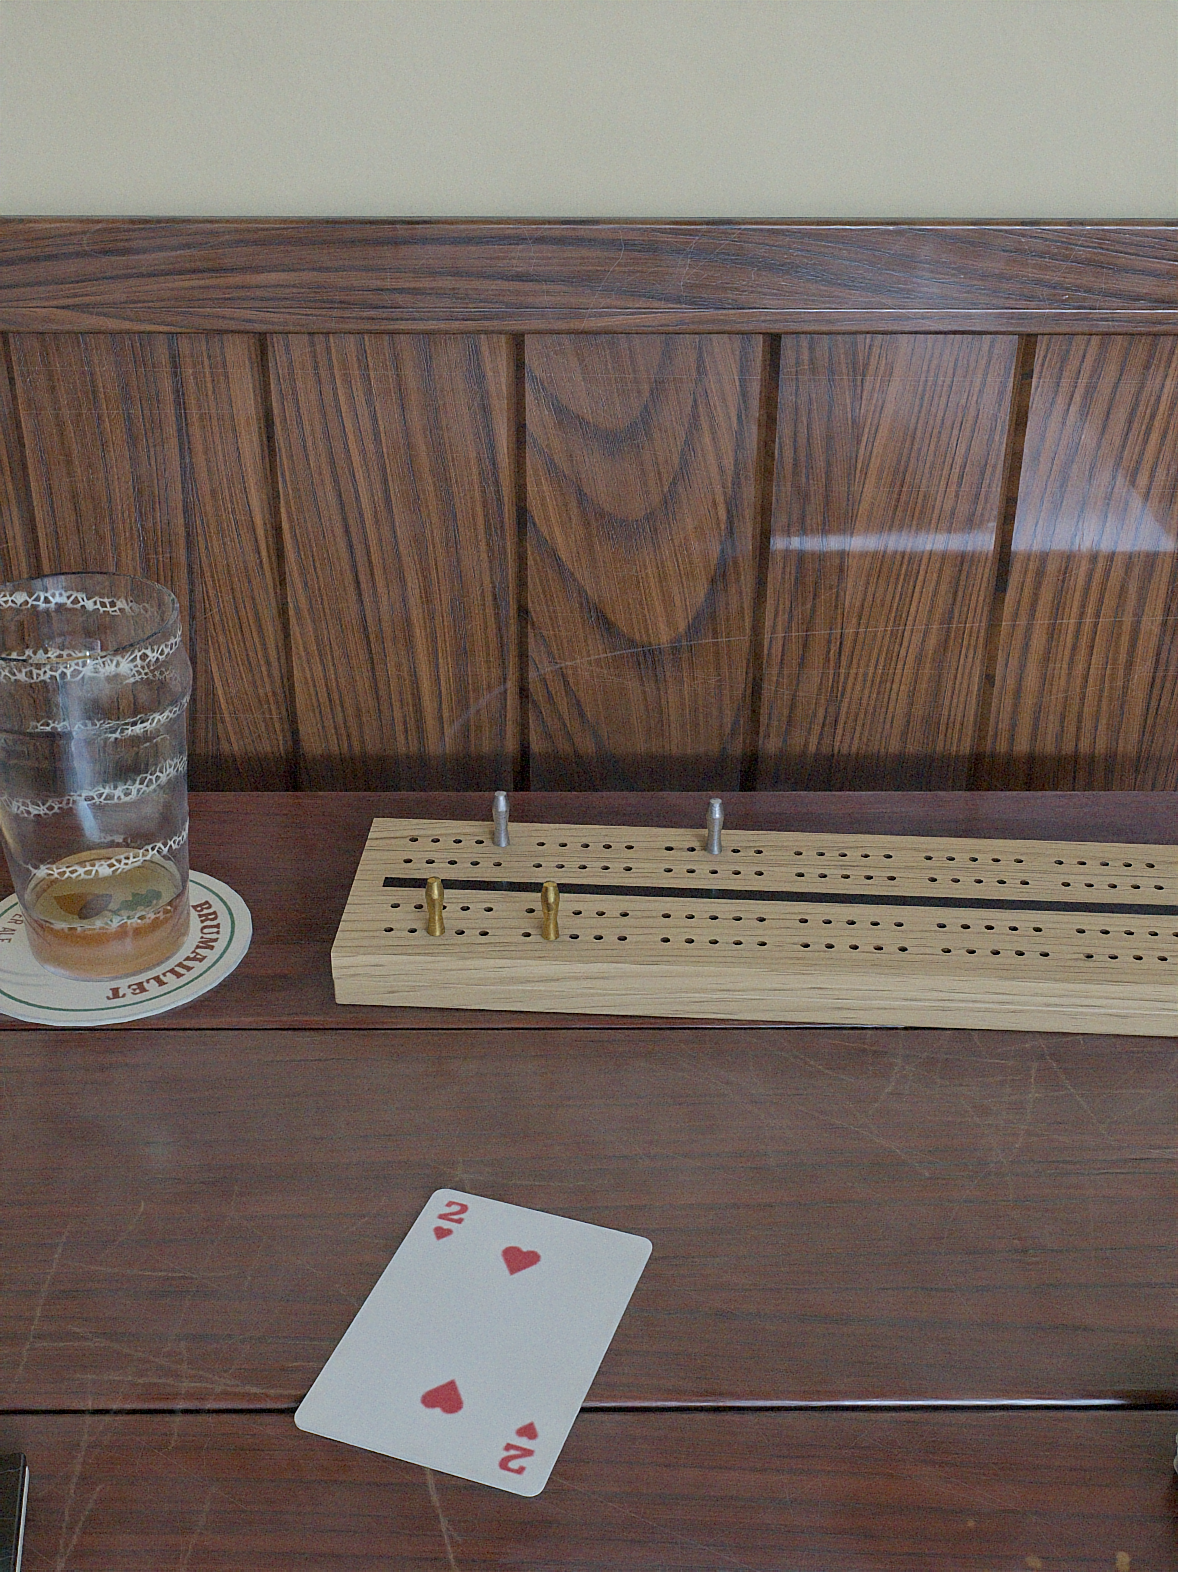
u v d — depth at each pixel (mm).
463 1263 482
